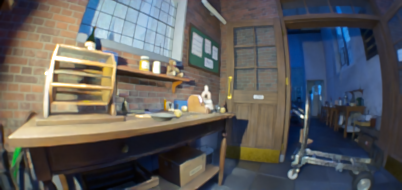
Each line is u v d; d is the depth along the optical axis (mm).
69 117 364
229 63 1892
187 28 1568
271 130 1645
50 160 213
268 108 1673
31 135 155
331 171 1090
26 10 235
